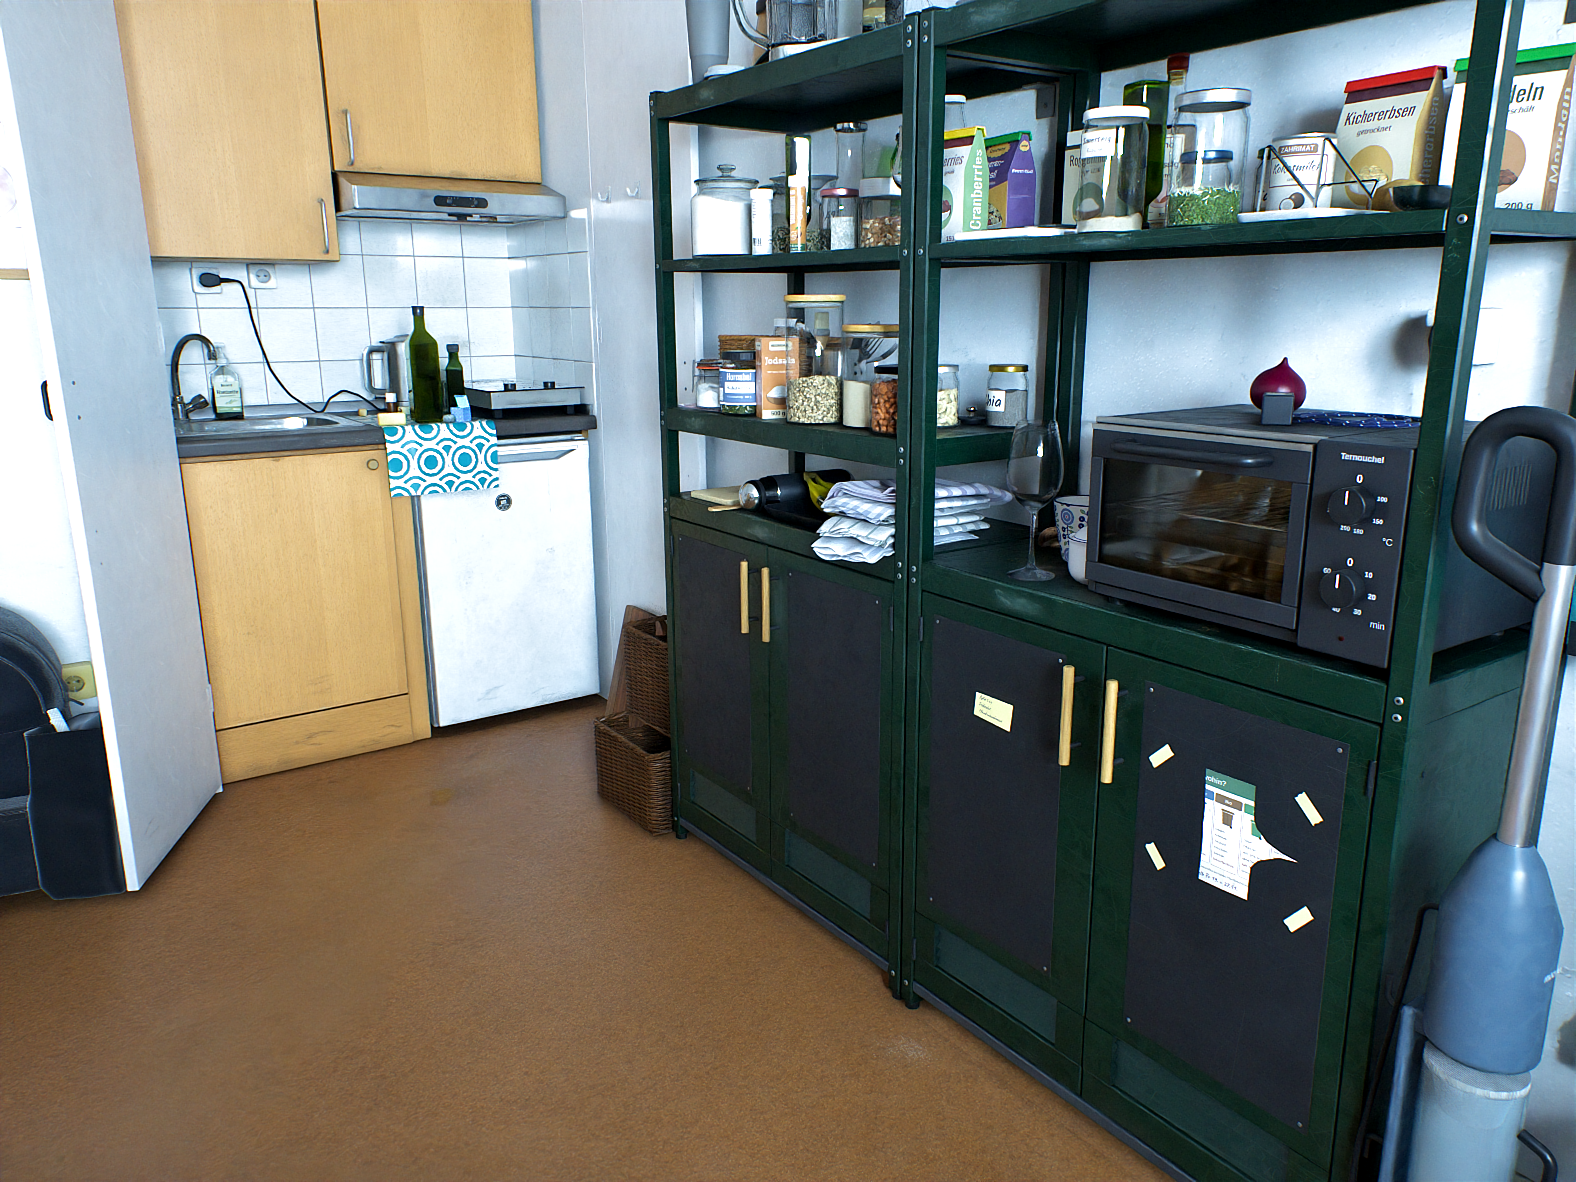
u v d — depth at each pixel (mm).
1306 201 1423
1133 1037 1597
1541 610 1082
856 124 2093
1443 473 1154
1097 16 1644
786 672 2182
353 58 3037
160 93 2810
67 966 2172
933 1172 1643
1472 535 1121
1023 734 1686
